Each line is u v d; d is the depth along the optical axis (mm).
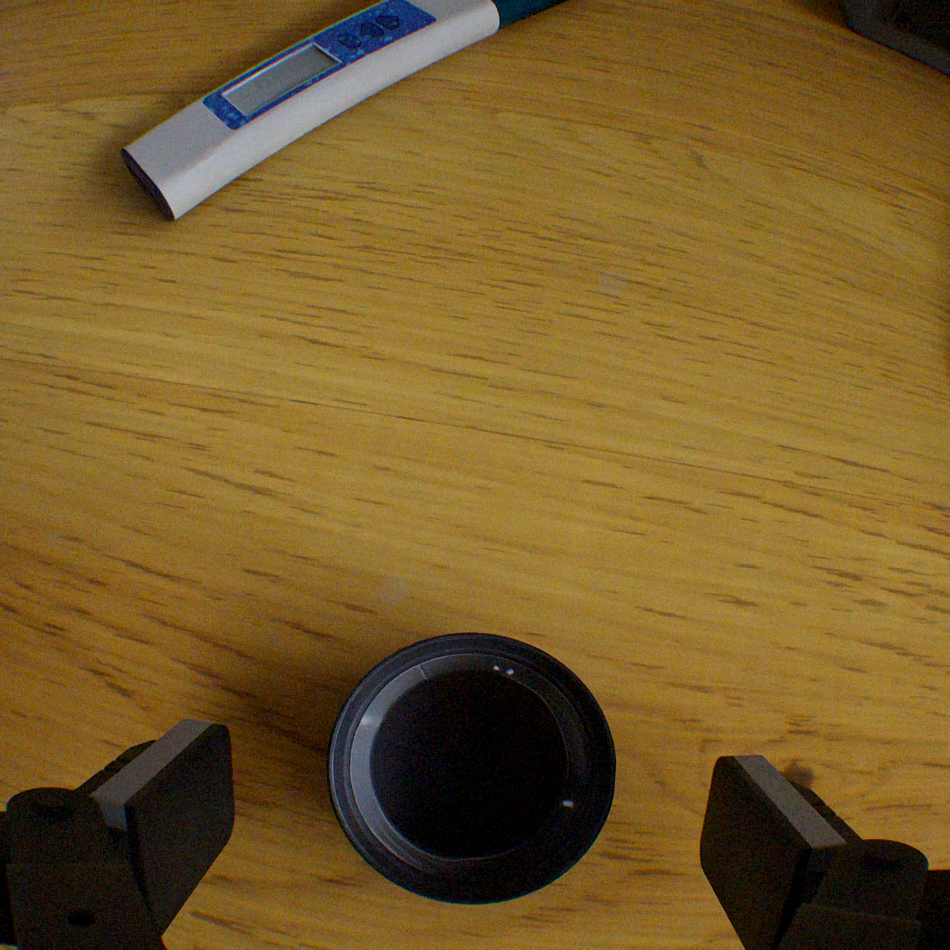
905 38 206
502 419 158
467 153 181
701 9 211
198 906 121
